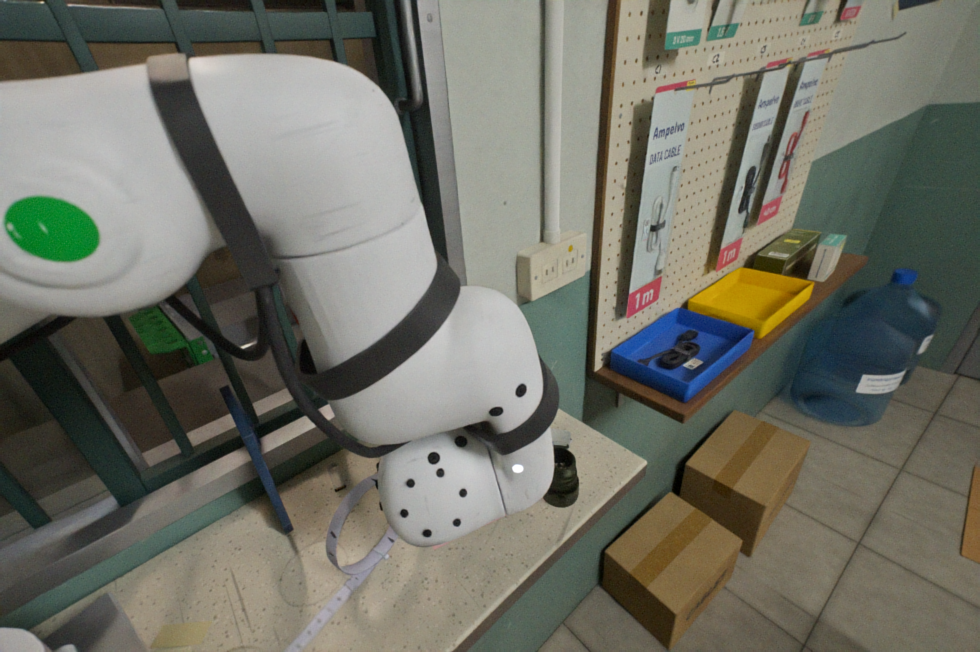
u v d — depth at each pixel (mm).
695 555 1172
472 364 229
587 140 631
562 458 441
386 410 231
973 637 1143
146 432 557
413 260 206
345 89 171
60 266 148
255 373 650
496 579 379
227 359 455
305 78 164
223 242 183
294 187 169
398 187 191
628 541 1218
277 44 1699
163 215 158
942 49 1546
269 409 559
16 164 136
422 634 349
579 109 600
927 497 1454
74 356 407
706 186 856
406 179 197
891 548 1324
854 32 1023
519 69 516
